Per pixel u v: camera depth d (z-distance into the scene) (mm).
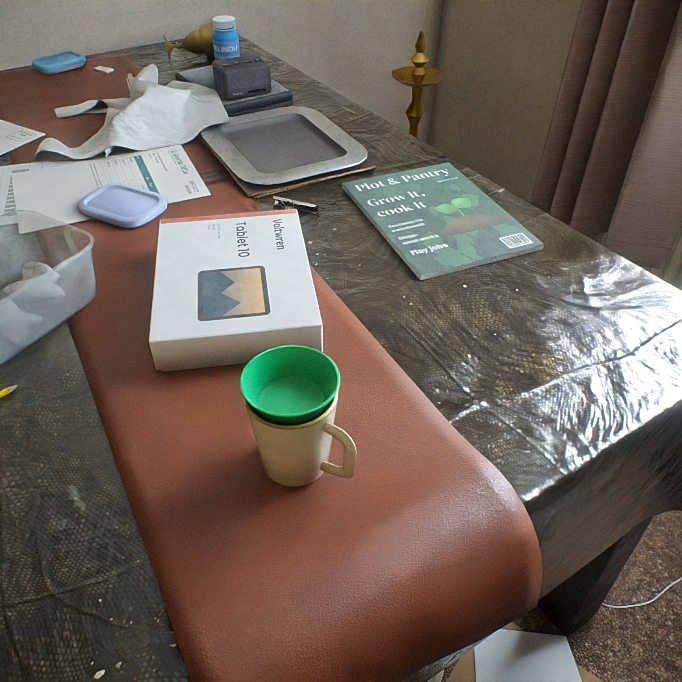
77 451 656
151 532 585
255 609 517
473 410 701
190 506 606
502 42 1884
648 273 889
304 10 1834
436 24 2082
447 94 2181
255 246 846
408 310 832
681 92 1285
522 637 1237
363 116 1297
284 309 747
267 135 1208
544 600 1259
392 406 703
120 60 1544
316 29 1886
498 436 674
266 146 1172
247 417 690
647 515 983
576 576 1140
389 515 587
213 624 508
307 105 1344
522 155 1966
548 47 1744
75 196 1043
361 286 870
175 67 1513
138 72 1483
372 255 927
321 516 593
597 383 733
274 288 777
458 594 559
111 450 657
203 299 760
